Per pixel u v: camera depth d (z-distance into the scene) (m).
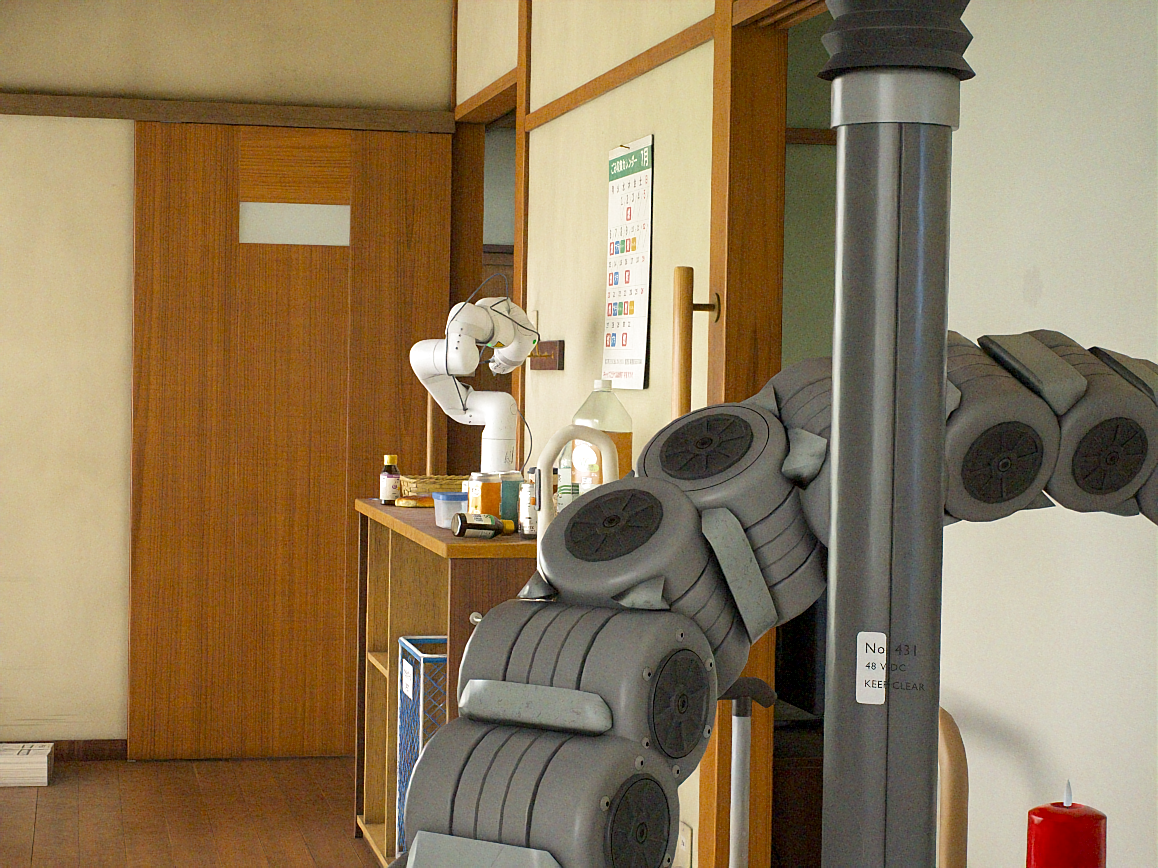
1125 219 2.631
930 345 0.996
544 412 5.850
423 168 7.216
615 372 5.024
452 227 7.293
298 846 5.890
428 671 5.496
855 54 0.990
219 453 7.101
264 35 7.155
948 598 3.151
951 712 3.136
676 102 4.589
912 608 0.996
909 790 0.999
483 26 6.803
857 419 0.998
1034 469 1.311
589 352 5.343
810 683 4.748
